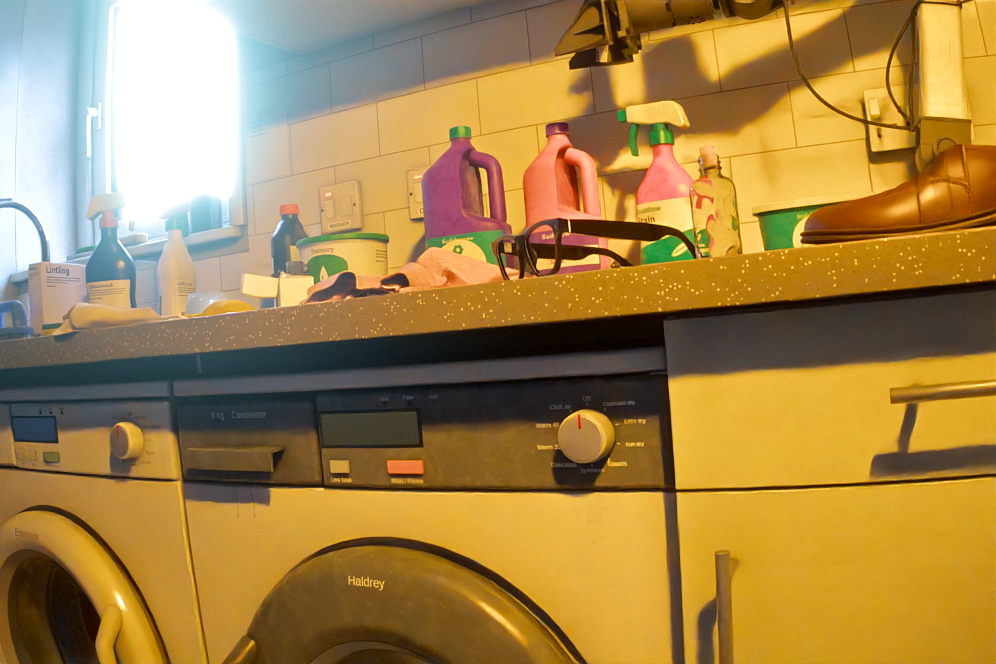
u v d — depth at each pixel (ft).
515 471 2.565
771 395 2.153
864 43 3.745
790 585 2.124
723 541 2.205
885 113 3.636
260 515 3.028
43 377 4.723
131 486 3.351
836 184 3.823
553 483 2.511
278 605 2.814
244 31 4.639
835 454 2.080
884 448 2.025
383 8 4.557
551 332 4.484
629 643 2.420
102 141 7.068
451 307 2.409
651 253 3.733
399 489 2.779
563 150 3.960
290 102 5.213
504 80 4.566
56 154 7.032
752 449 2.174
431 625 2.535
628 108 3.828
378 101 4.921
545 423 2.522
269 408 2.983
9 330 4.224
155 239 6.712
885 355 2.026
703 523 2.230
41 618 3.980
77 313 3.177
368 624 2.632
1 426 3.795
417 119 4.805
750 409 2.177
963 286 2.189
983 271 1.803
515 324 2.325
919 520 1.981
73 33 7.213
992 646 1.875
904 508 1.999
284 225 4.668
